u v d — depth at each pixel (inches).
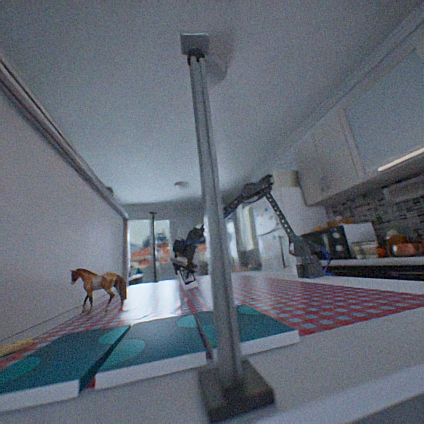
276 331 10.83
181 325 13.81
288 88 74.15
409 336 9.92
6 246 18.34
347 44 60.43
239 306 17.44
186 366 9.09
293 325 13.09
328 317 13.88
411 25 55.30
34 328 20.44
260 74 67.17
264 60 62.52
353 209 75.06
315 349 9.67
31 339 15.24
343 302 17.22
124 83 64.98
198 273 190.78
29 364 10.10
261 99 77.93
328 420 6.23
